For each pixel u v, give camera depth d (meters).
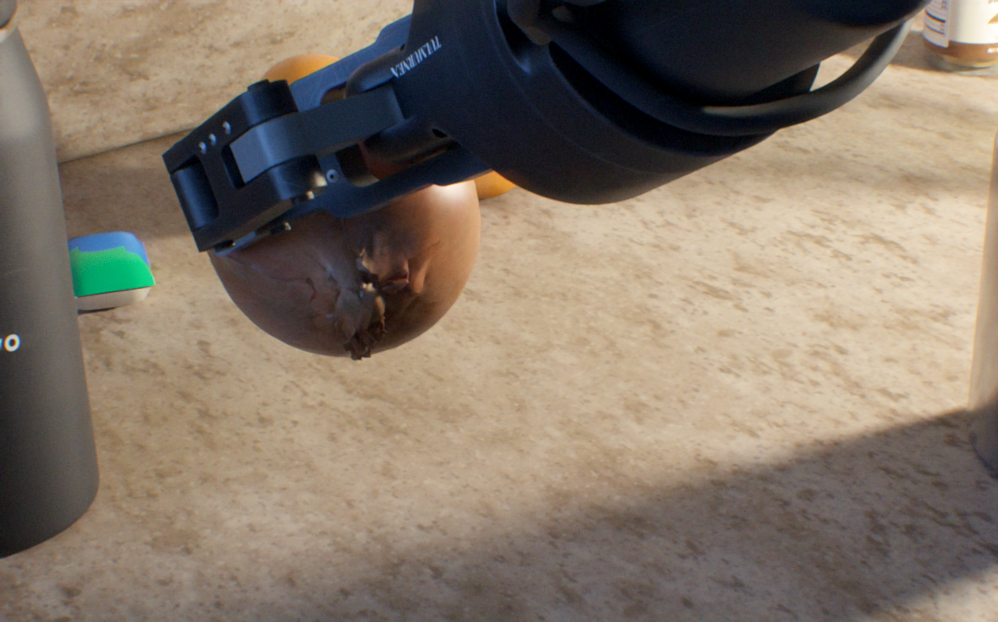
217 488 0.645
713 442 0.663
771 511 0.625
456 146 0.441
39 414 0.598
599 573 0.597
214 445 0.669
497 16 0.381
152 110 0.901
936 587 0.587
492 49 0.385
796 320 0.739
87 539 0.620
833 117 0.917
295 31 0.930
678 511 0.626
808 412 0.679
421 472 0.651
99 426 0.682
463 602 0.586
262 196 0.418
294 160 0.411
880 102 0.932
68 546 0.617
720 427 0.672
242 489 0.644
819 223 0.814
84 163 0.890
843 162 0.870
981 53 0.950
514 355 0.720
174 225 0.828
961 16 0.945
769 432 0.668
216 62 0.911
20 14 0.845
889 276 0.770
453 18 0.395
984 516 0.620
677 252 0.793
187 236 0.818
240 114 0.414
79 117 0.880
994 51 0.951
